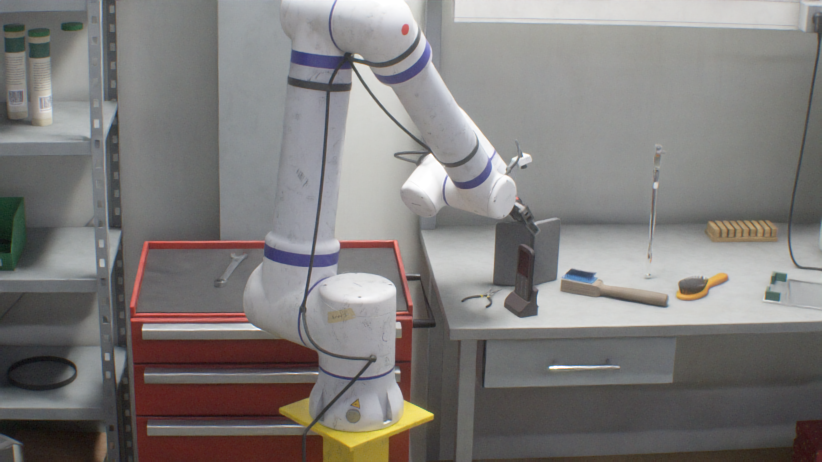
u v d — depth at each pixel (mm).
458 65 3954
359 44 2916
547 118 4023
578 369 3423
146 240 4030
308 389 3395
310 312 3034
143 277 3533
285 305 3075
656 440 4372
